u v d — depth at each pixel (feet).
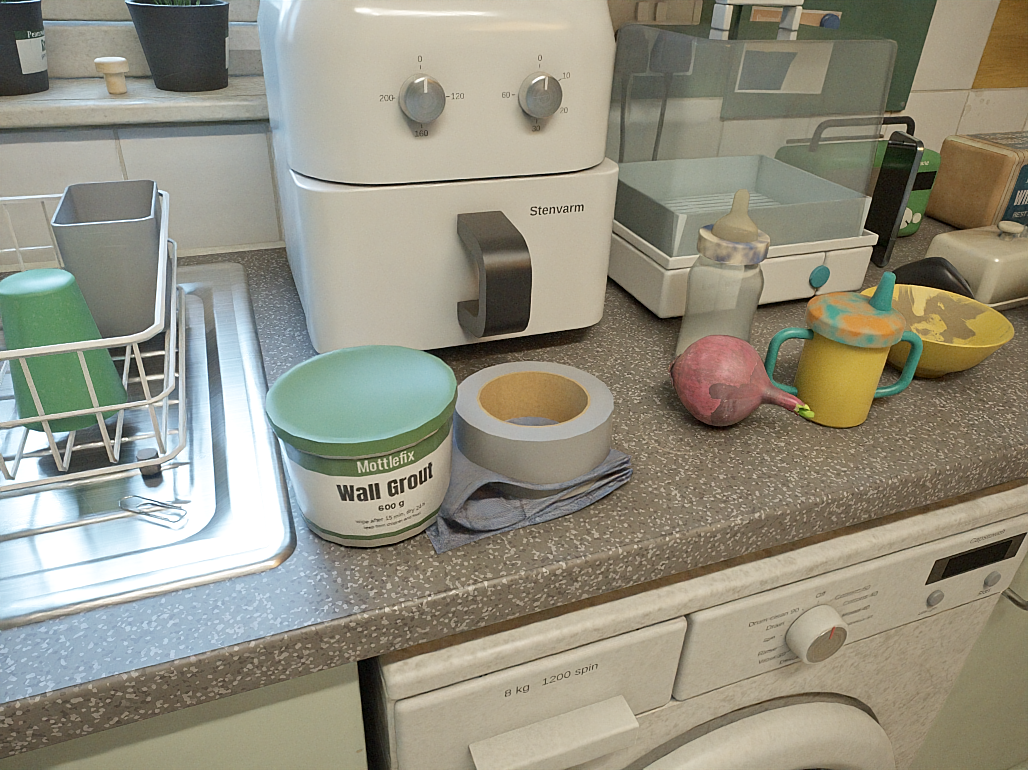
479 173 1.870
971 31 3.652
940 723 2.911
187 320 2.382
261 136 2.719
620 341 2.350
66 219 2.068
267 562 1.457
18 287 1.609
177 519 1.585
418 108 1.695
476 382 1.761
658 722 1.968
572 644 1.649
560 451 1.563
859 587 1.976
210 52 2.617
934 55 3.642
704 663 1.880
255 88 2.761
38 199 2.198
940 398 2.127
